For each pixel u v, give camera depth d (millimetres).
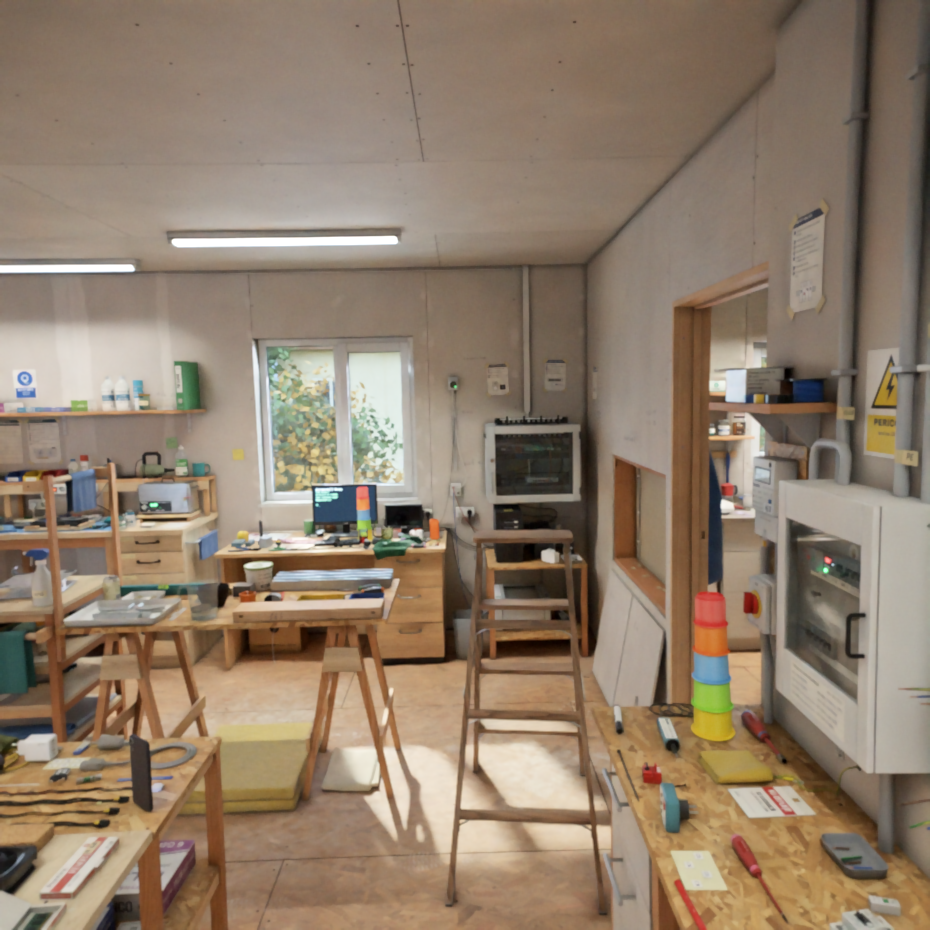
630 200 3276
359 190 3016
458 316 4914
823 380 1496
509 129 2356
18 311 4870
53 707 2959
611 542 4270
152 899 1555
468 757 3350
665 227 3034
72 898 1320
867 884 1241
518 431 4550
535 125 2327
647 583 3664
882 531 1170
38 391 4925
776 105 1760
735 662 4434
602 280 4366
